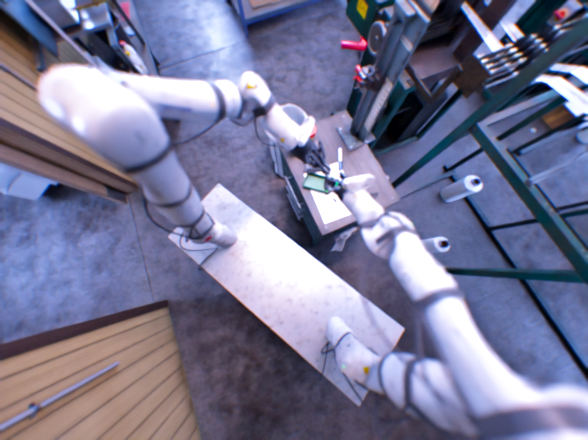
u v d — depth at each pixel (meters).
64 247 1.714
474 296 1.596
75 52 1.794
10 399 0.682
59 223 1.768
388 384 0.355
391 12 1.002
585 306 1.573
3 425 0.637
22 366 0.738
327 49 2.262
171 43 2.299
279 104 2.076
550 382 0.193
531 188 0.654
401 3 0.539
